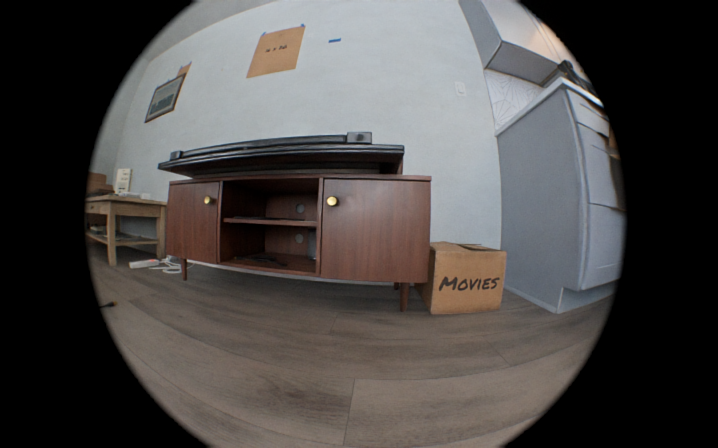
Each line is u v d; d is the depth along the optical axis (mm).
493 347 443
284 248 1144
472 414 233
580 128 450
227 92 1264
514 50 827
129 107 1442
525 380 276
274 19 1263
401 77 1148
